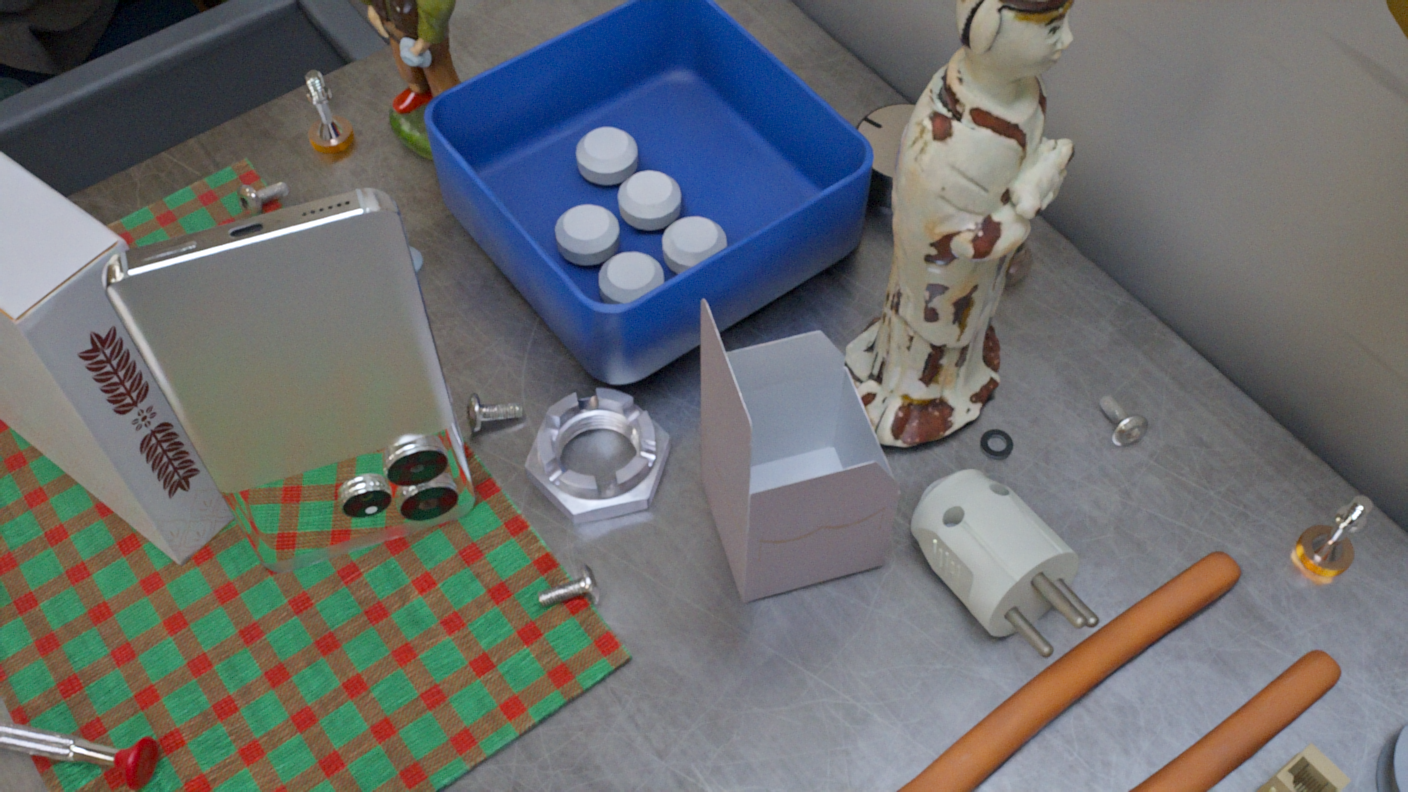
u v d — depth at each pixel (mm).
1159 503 494
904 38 611
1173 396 519
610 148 562
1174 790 422
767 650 463
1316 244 476
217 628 464
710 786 437
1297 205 474
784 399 470
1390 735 447
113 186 576
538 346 531
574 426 503
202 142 590
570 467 502
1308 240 478
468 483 473
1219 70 472
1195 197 513
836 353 456
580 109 590
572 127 589
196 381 380
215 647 460
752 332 535
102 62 1017
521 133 577
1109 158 541
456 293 545
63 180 969
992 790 437
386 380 409
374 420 423
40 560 477
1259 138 473
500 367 526
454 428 444
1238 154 485
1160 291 556
